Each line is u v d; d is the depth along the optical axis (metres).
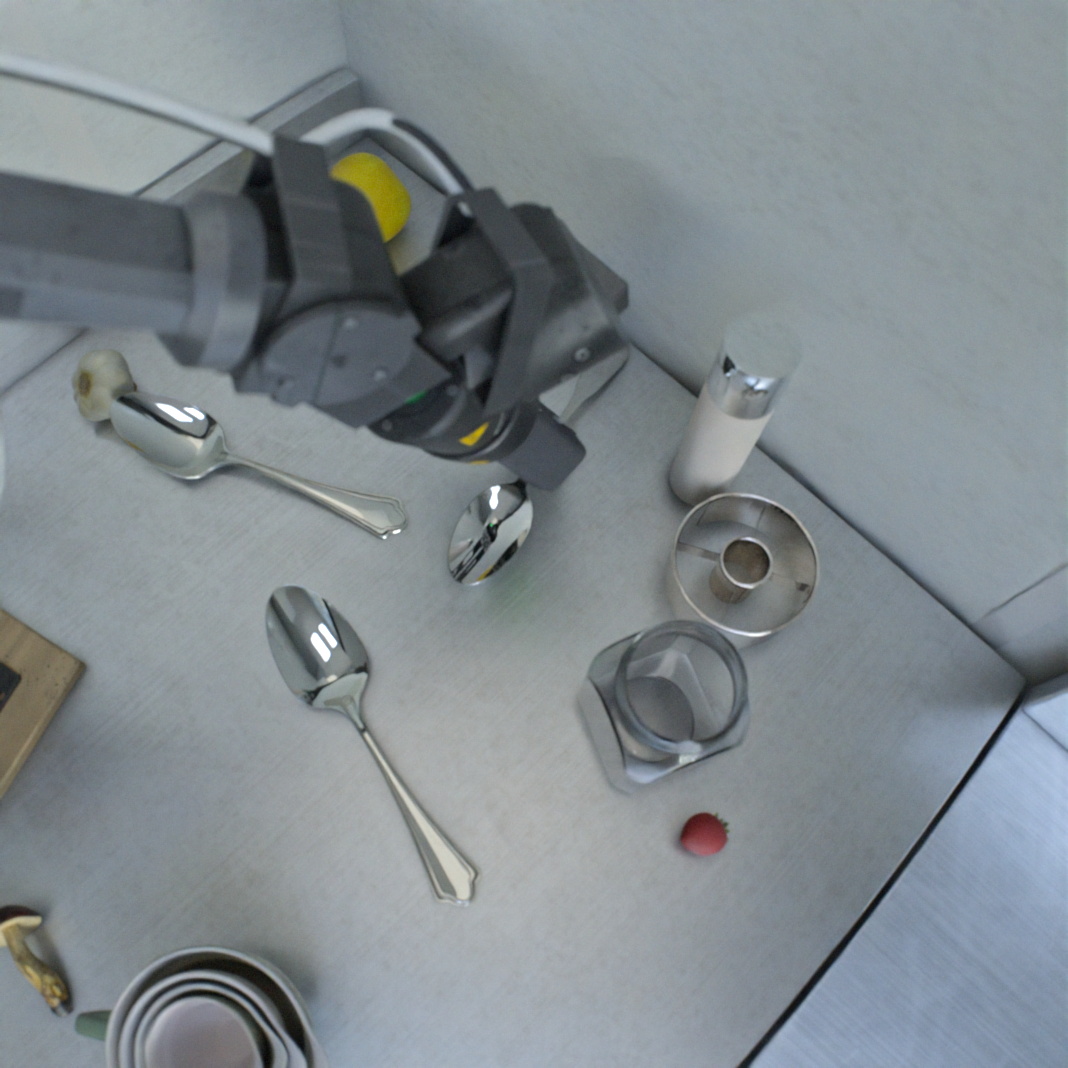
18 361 0.560
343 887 0.452
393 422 0.343
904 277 0.398
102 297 0.223
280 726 0.486
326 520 0.540
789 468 0.580
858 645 0.520
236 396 0.573
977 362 0.398
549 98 0.499
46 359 0.580
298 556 0.529
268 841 0.460
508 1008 0.430
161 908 0.441
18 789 0.462
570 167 0.532
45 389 0.570
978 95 0.306
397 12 0.546
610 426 0.575
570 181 0.542
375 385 0.300
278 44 0.575
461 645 0.511
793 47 0.354
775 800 0.480
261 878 0.451
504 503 0.540
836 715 0.502
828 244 0.420
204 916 0.441
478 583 0.527
